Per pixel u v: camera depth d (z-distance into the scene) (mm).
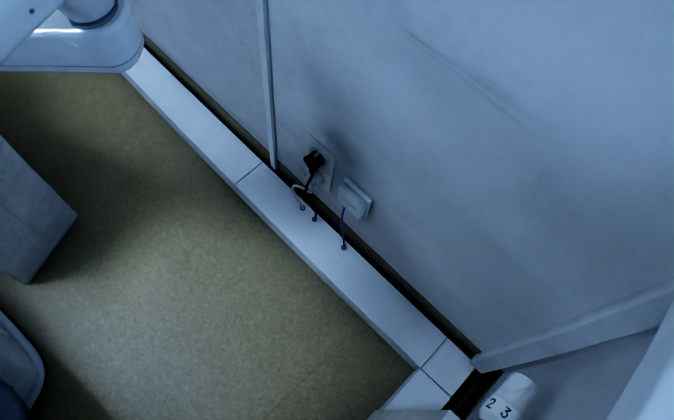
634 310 534
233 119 1306
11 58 497
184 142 1394
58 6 394
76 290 1185
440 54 556
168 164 1359
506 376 1021
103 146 1371
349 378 1146
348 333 1193
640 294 533
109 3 454
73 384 1084
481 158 629
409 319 1153
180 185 1334
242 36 922
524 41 450
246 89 1095
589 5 368
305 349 1169
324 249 1215
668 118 376
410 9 540
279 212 1249
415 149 738
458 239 822
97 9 444
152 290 1203
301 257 1253
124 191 1314
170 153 1375
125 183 1325
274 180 1287
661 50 342
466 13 482
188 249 1257
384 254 1139
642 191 451
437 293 1053
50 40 471
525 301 784
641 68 368
